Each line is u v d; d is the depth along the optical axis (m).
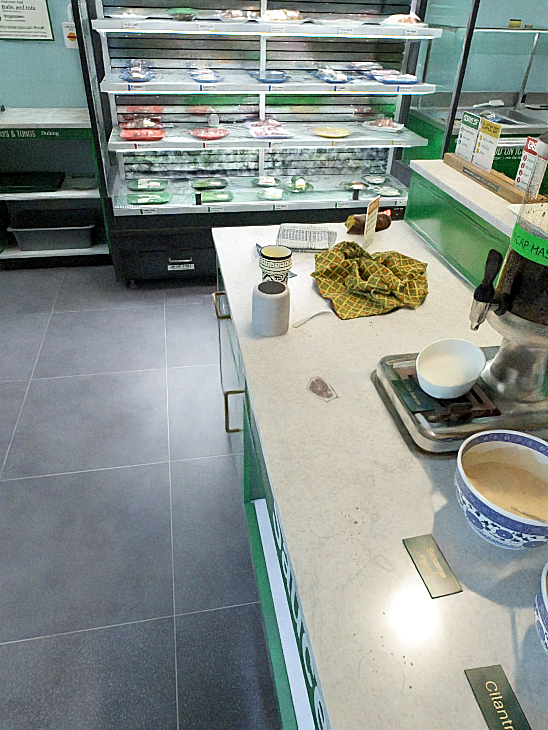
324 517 0.764
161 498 1.805
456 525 0.759
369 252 1.558
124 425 2.100
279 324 1.145
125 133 2.834
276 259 1.230
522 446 0.784
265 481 0.987
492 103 3.499
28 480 1.853
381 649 0.612
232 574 1.578
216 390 2.302
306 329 1.190
